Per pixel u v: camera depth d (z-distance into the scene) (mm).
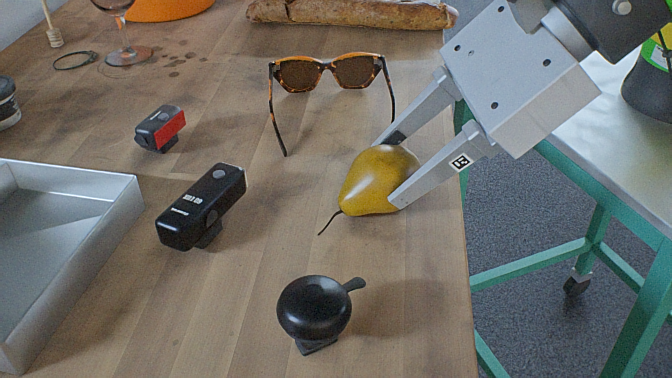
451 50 507
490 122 430
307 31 889
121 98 735
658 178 656
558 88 407
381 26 875
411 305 450
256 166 605
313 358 413
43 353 421
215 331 435
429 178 479
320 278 404
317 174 591
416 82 745
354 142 636
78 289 460
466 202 1787
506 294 1485
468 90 465
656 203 620
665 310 648
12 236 521
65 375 406
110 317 448
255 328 436
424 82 745
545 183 1852
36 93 755
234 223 534
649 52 750
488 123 431
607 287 1491
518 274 1292
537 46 429
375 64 711
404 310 446
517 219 1717
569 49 427
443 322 436
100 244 485
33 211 549
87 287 474
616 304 1444
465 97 485
